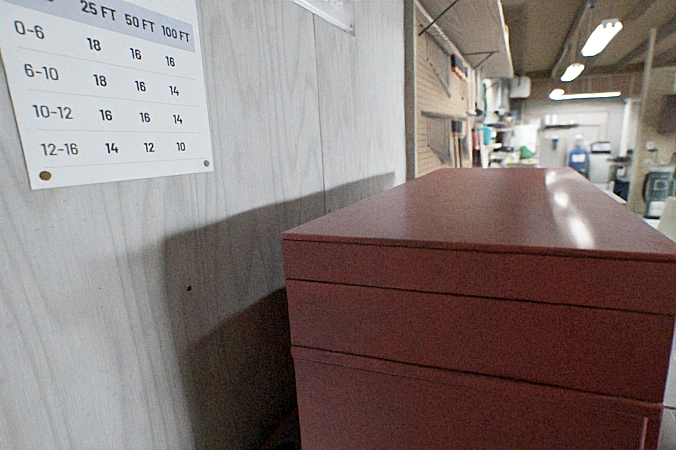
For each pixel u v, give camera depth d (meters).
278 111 0.657
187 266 0.495
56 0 0.339
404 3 1.262
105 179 0.388
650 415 0.341
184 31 0.465
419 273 0.383
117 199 0.403
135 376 0.434
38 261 0.339
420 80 1.408
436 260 0.374
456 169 1.153
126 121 0.405
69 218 0.361
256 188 0.615
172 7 0.448
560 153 10.558
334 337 0.437
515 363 0.375
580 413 0.365
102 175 0.385
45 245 0.344
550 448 0.384
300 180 0.735
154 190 0.443
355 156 0.969
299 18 0.699
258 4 0.592
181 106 0.468
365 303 0.413
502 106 5.811
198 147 0.497
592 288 0.334
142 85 0.419
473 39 1.957
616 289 0.327
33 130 0.328
